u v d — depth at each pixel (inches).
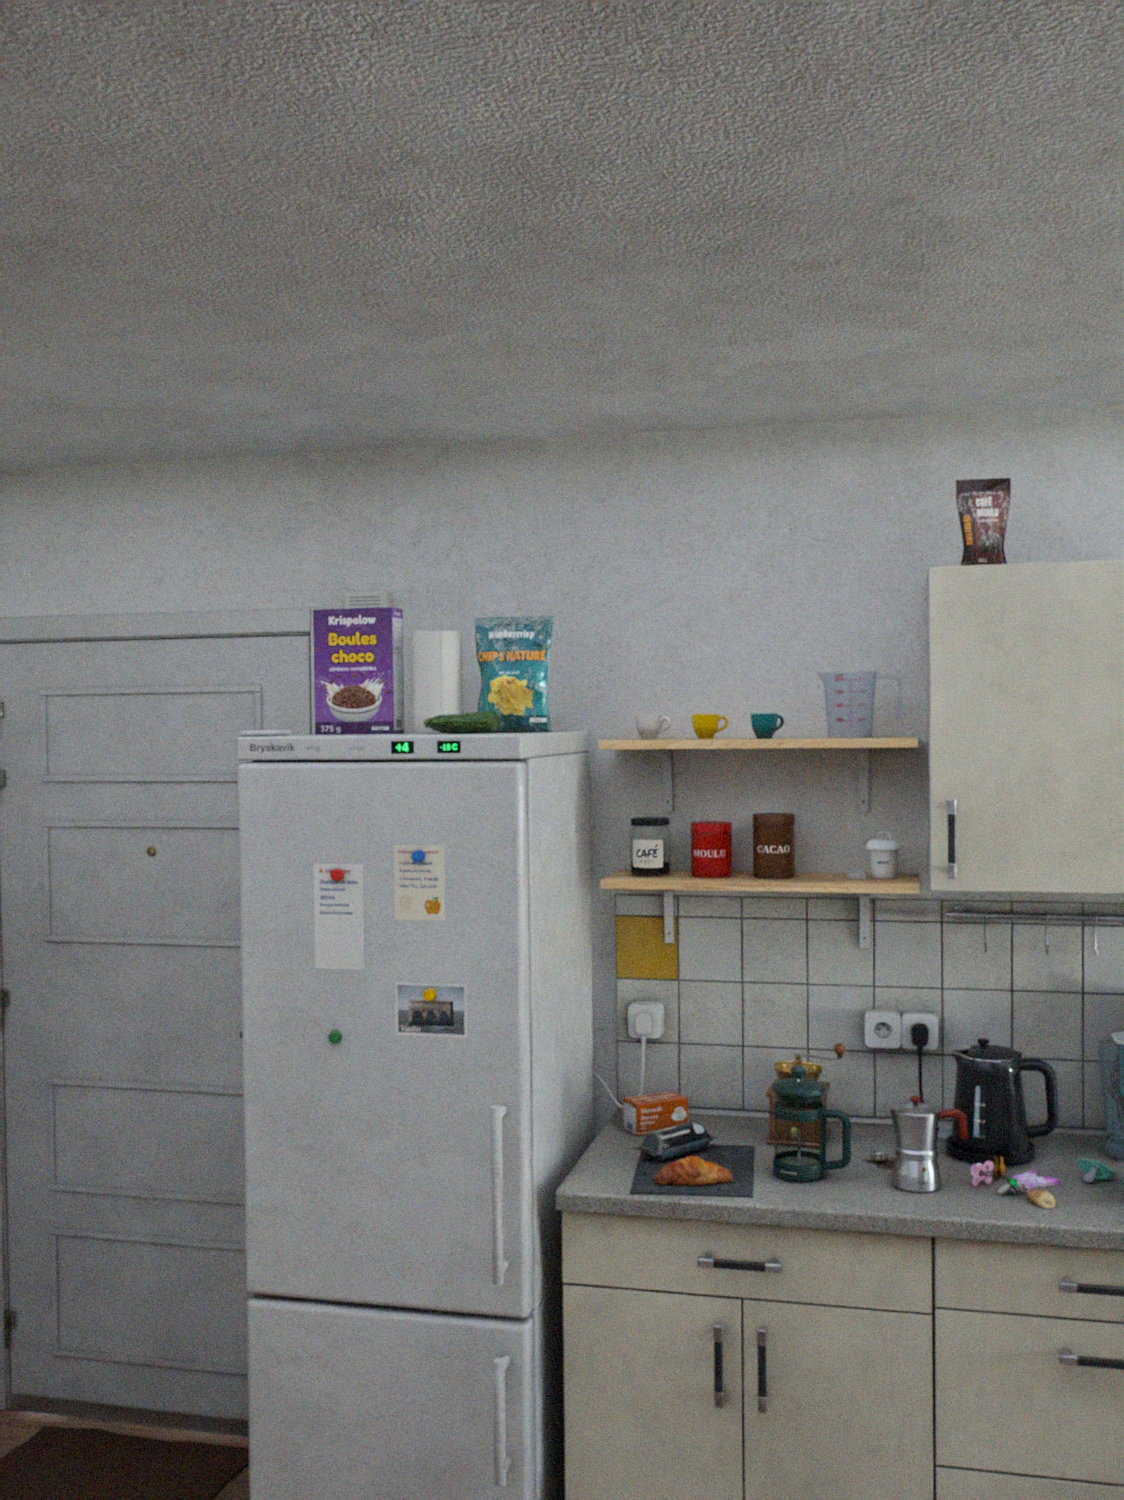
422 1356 111.89
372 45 56.28
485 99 61.29
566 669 135.02
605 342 100.96
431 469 137.68
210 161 67.70
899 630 127.78
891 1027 126.99
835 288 88.86
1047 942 125.11
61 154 66.67
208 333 97.47
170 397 116.39
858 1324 107.42
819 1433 108.31
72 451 138.81
